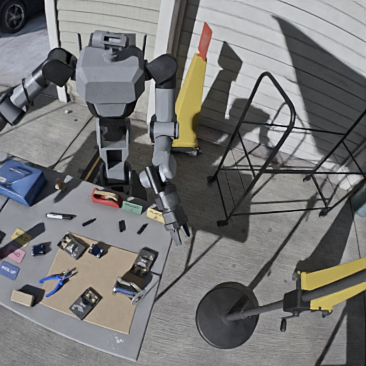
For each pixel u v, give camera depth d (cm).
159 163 91.2
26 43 344.5
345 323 166.3
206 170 241.2
